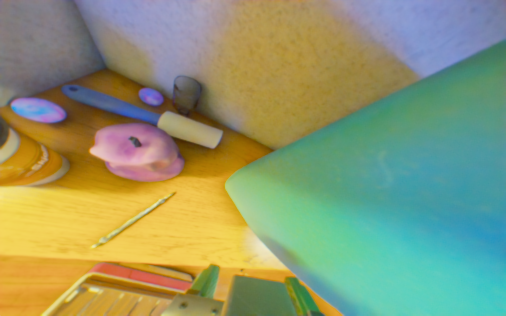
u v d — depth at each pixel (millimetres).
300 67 167
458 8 104
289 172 73
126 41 185
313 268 102
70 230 150
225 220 239
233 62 179
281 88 199
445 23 111
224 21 142
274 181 88
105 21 167
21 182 124
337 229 66
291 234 104
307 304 87
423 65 139
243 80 200
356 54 143
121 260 160
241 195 158
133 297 473
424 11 108
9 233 131
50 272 550
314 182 63
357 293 76
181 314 66
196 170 246
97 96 182
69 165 168
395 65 144
